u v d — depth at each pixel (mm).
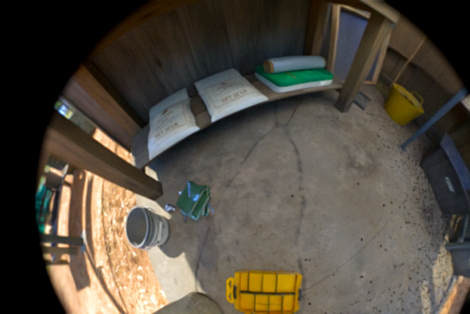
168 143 500
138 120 578
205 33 363
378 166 709
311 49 611
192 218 647
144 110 585
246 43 525
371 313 464
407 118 712
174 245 608
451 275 400
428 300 396
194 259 591
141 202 677
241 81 563
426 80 472
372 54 335
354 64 462
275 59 499
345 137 766
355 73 505
